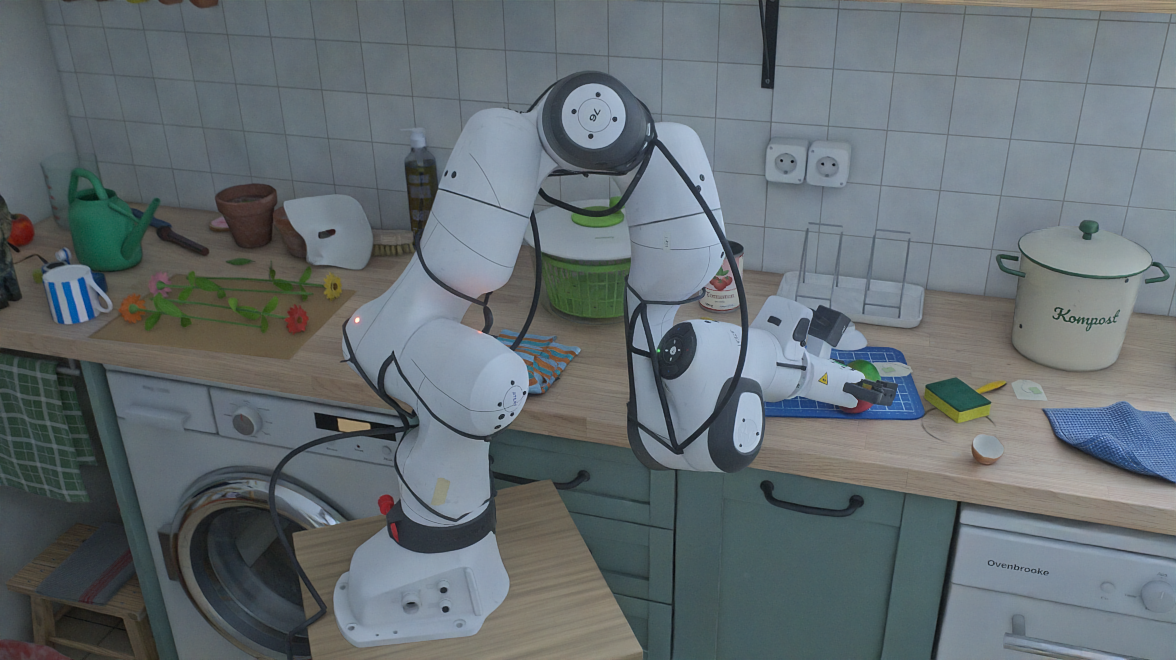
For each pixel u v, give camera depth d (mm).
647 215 1224
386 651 1308
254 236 2176
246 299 1980
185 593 2073
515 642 1317
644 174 1214
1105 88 1728
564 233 1817
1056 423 1560
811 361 1352
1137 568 1433
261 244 2196
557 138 1152
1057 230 1715
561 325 1867
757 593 1682
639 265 1258
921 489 1478
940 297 1938
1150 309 1863
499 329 1857
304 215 2088
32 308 1963
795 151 1881
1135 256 1631
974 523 1484
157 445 1974
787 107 1897
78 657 2444
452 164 1210
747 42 1868
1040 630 1526
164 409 1917
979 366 1715
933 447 1515
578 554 1463
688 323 1263
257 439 1883
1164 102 1711
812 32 1827
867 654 1670
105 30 2260
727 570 1679
